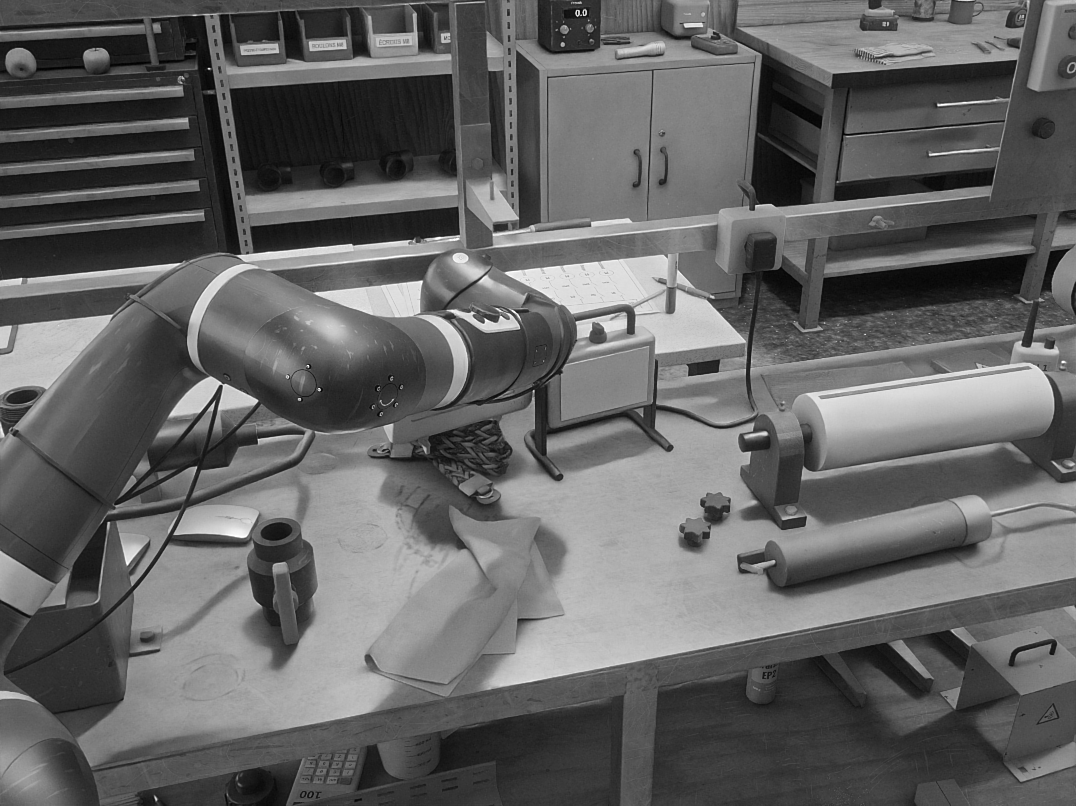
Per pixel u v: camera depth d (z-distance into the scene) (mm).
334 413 883
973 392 1405
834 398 1379
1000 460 1519
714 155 3744
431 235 4122
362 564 1330
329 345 874
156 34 3244
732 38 4054
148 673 1172
